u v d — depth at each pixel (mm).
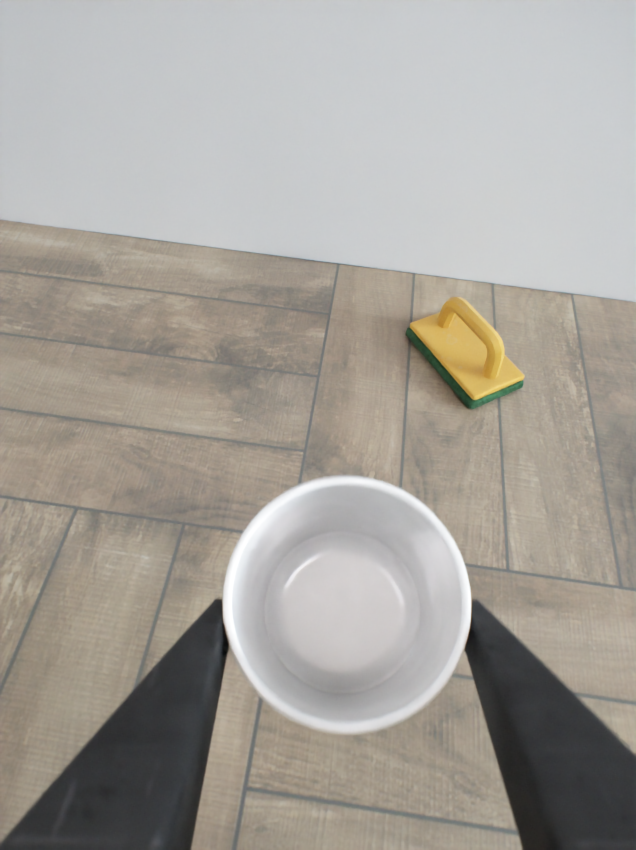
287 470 549
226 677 442
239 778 405
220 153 630
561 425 595
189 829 134
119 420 572
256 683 175
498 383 596
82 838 117
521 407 606
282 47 540
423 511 190
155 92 588
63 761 405
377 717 174
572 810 123
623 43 503
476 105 558
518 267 692
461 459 566
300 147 613
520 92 544
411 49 528
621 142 567
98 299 666
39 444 551
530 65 525
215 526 512
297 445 565
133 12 534
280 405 592
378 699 209
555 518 534
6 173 684
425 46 524
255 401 593
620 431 595
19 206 718
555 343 662
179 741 139
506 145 583
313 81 560
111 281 684
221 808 394
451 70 537
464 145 589
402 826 394
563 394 619
